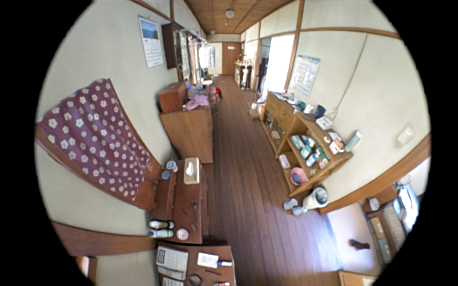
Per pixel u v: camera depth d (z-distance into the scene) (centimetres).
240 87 386.7
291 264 57.8
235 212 107.2
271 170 147.2
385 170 29.0
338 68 61.5
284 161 139.6
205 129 108.7
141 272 21.5
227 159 159.4
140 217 45.4
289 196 116.0
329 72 74.7
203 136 115.3
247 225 96.3
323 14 41.7
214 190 125.6
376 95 32.6
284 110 128.6
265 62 397.8
